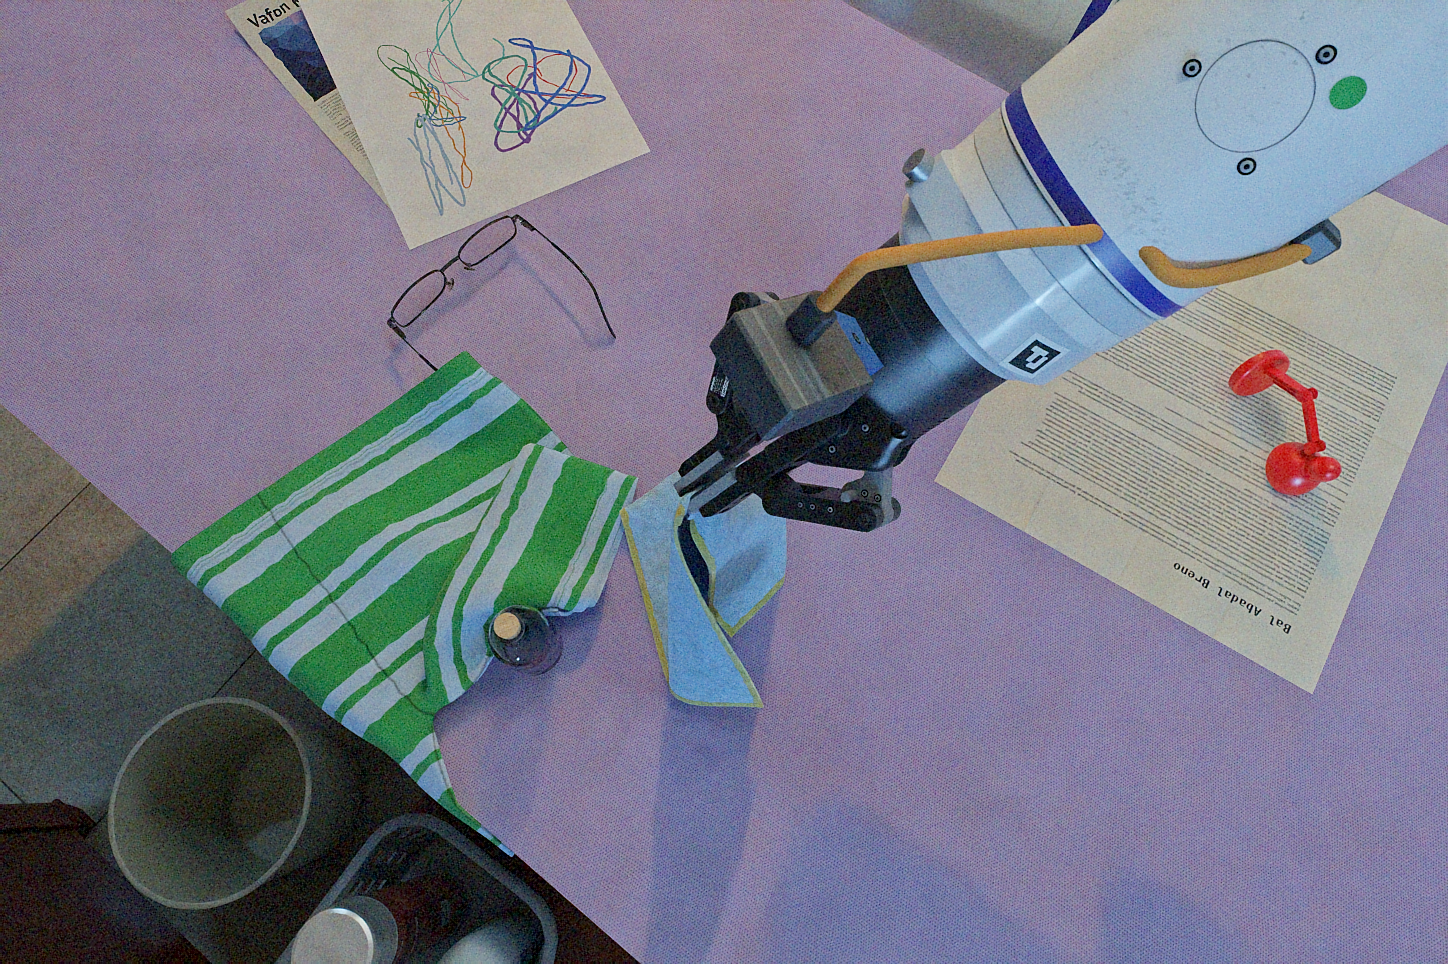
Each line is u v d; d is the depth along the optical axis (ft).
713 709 2.129
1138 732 2.117
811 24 2.742
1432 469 2.317
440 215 2.530
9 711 4.849
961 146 1.127
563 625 2.187
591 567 2.193
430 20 2.735
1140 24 0.952
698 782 2.079
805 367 1.067
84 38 2.715
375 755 4.788
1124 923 1.993
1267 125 0.893
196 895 3.883
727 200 2.552
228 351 2.405
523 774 2.083
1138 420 2.354
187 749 4.248
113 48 2.705
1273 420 2.355
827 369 1.080
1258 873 2.025
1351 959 1.974
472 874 3.031
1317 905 2.006
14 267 2.479
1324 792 2.078
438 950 2.961
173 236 2.510
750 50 2.712
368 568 2.189
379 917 2.306
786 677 2.152
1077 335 1.086
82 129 2.616
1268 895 2.012
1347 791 2.079
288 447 2.323
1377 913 2.002
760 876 2.020
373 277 2.474
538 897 2.732
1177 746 2.108
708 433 2.339
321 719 4.843
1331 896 2.012
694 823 2.053
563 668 2.156
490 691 2.140
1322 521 2.273
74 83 2.665
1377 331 2.435
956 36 1.381
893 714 2.127
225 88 2.662
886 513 1.352
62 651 4.947
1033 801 2.070
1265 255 1.008
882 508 1.347
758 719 2.122
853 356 1.107
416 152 2.591
